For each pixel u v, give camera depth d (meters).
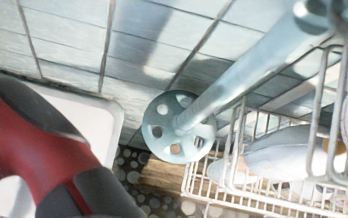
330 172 0.418
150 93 0.866
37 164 0.405
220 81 0.490
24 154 0.410
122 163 1.545
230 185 0.706
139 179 1.443
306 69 0.597
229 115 0.899
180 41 0.595
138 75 0.773
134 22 0.567
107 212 0.387
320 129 0.629
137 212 0.402
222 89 0.491
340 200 1.036
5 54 0.817
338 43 0.508
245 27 0.522
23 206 0.873
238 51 0.587
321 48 0.533
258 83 0.687
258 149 0.675
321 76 0.480
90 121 0.922
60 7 0.570
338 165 0.627
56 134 0.414
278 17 0.480
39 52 0.765
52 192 0.393
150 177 1.426
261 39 0.381
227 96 0.498
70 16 0.591
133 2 0.516
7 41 0.743
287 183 0.982
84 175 0.398
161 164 1.307
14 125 0.410
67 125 0.427
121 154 1.553
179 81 0.758
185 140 0.745
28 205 0.875
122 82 0.834
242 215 1.578
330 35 0.501
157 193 1.534
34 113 0.416
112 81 0.841
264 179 1.283
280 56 0.365
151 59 0.684
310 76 0.617
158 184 1.456
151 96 0.885
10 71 0.925
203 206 1.565
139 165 1.556
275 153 0.637
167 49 0.631
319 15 0.314
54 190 0.393
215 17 0.510
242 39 0.549
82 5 0.551
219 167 0.954
